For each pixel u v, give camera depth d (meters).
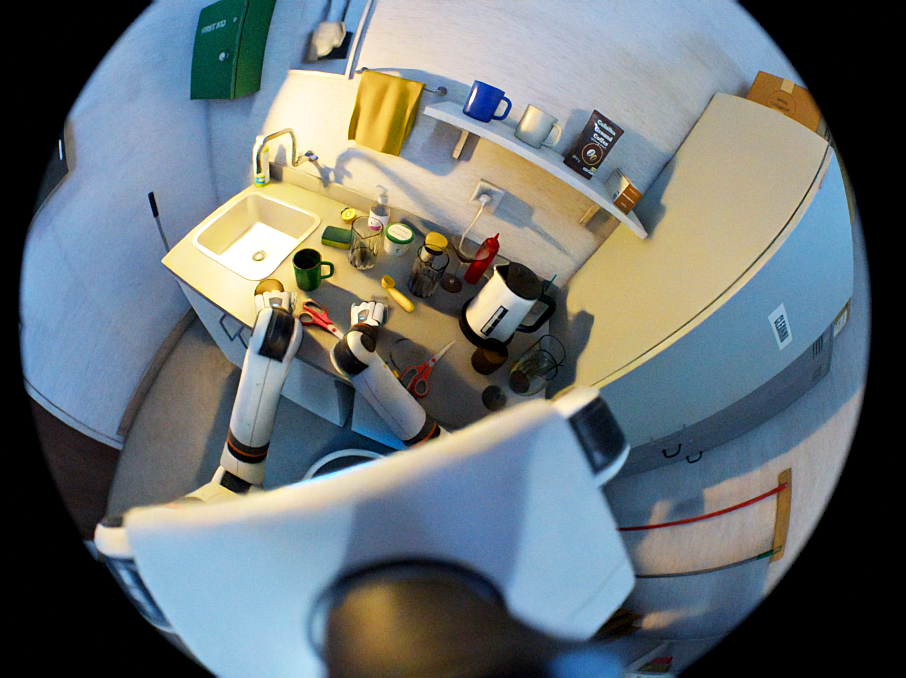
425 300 0.791
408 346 0.687
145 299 0.764
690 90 0.308
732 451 0.626
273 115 0.690
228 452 0.294
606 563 0.093
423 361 0.678
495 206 0.784
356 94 0.564
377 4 0.370
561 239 0.828
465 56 0.483
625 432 0.690
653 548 0.726
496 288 0.652
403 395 0.462
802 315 0.176
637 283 0.544
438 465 0.109
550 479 0.120
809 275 0.128
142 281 0.713
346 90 0.609
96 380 0.414
